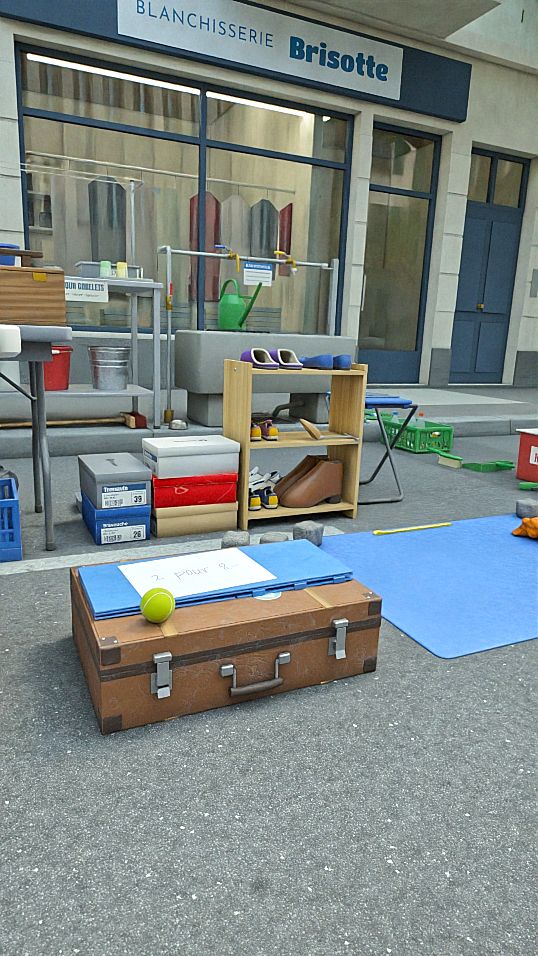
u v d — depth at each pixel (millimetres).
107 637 1089
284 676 1237
